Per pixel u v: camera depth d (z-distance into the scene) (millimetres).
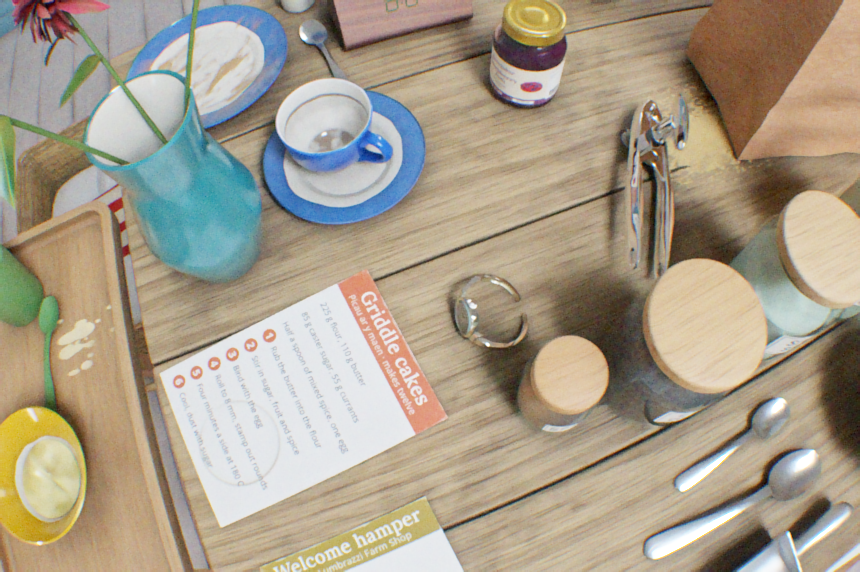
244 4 667
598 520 439
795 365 478
